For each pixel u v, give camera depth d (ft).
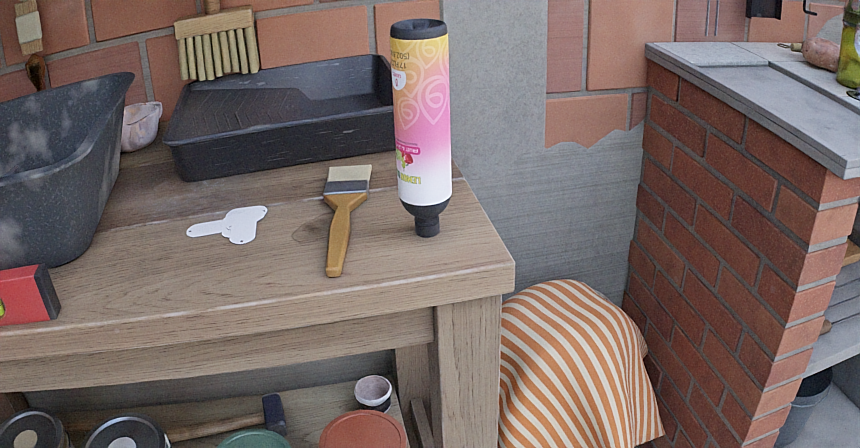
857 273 3.893
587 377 3.387
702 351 3.641
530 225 4.201
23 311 1.671
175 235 2.173
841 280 3.839
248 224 2.203
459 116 3.733
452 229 2.159
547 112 3.878
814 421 4.443
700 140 3.397
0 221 1.760
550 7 3.570
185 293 1.858
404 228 2.174
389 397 3.994
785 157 2.667
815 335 2.913
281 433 3.866
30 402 3.887
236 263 2.005
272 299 1.833
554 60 3.733
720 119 3.158
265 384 4.291
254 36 3.171
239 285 1.896
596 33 3.699
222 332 1.836
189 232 2.183
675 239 3.829
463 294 1.981
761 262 2.980
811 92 3.117
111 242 2.138
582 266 4.475
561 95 3.868
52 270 1.970
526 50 3.639
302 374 4.323
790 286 2.752
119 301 1.815
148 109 3.036
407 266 1.971
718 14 3.836
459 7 3.427
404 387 4.229
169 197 2.445
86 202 1.982
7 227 1.787
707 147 3.331
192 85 3.148
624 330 3.596
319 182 2.508
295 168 2.635
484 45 3.566
